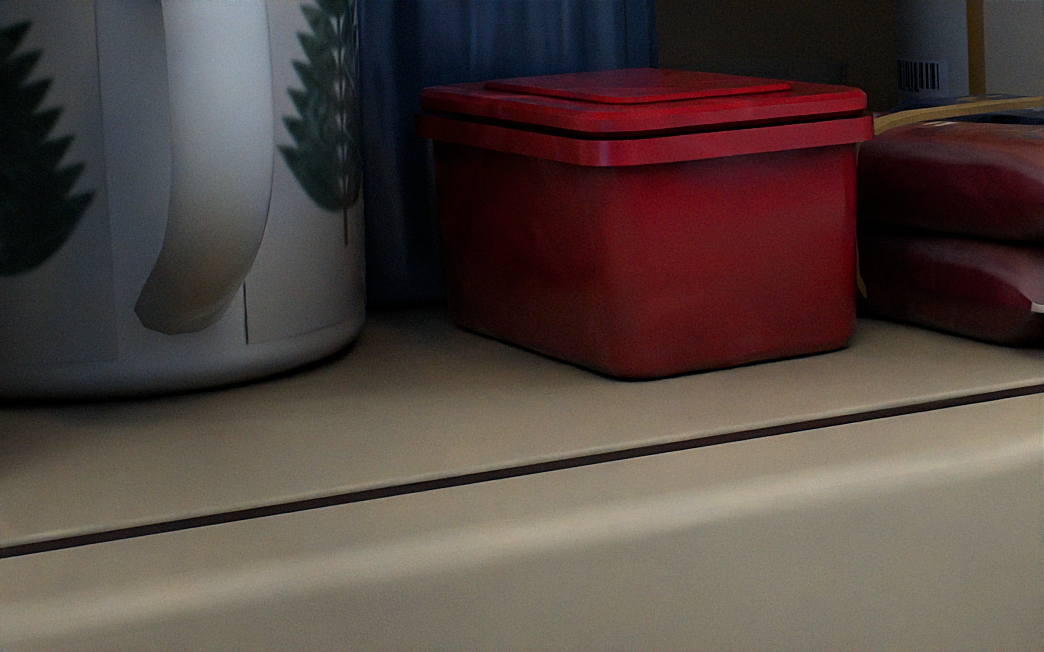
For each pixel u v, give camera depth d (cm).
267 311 41.1
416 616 31.6
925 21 59.7
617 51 50.2
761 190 41.2
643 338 40.3
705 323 40.9
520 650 32.4
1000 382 39.6
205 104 36.3
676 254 40.5
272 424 38.4
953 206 43.3
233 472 35.3
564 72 49.0
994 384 39.5
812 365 41.5
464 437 37.0
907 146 44.3
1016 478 36.0
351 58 43.1
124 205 39.7
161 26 39.7
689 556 33.5
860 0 72.0
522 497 33.7
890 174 44.5
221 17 36.3
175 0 36.2
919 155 43.9
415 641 31.6
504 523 32.5
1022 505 36.0
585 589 32.8
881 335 43.9
